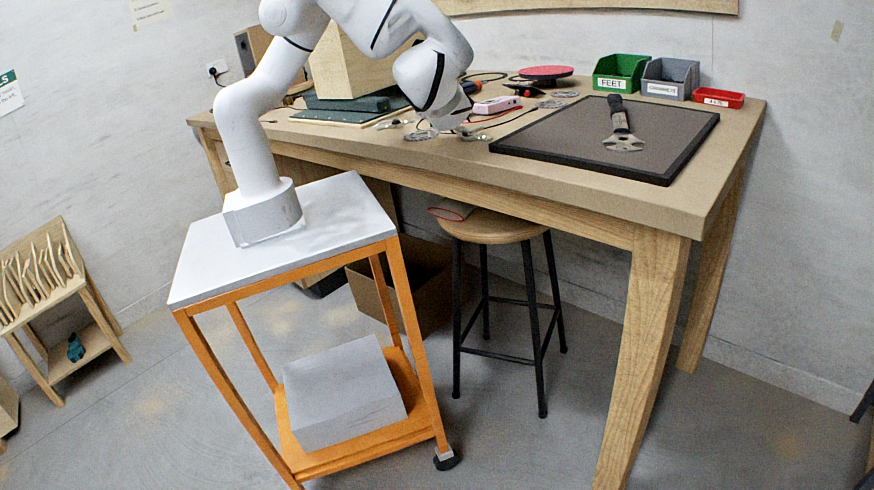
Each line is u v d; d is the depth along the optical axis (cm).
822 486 77.9
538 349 113.0
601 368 135.4
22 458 123.1
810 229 86.9
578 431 117.2
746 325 112.9
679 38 91.7
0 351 148.1
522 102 96.9
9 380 153.1
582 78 113.4
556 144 66.9
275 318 187.2
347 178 98.6
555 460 110.7
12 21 117.0
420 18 57.5
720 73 88.4
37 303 141.3
